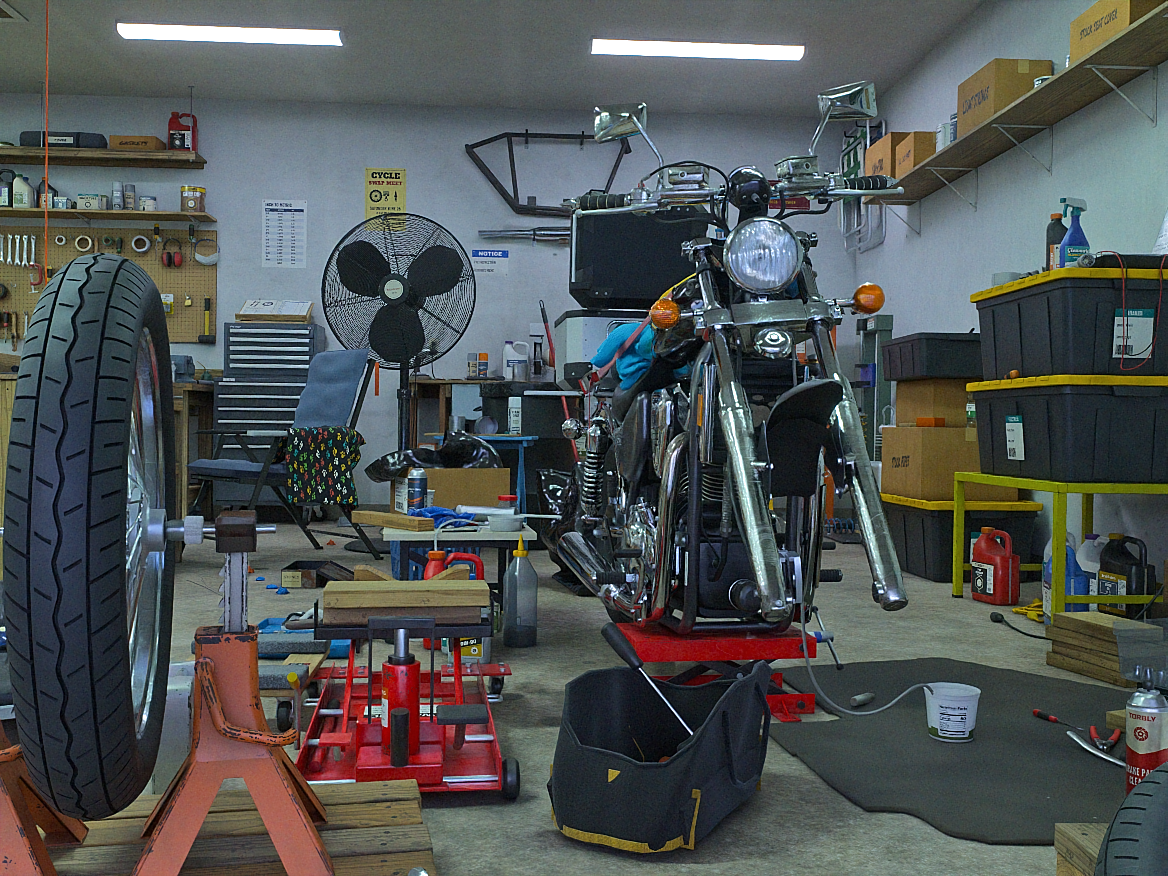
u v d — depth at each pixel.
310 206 7.573
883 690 2.811
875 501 2.040
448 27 6.111
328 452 5.170
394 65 6.771
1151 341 3.665
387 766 1.919
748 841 1.785
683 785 1.696
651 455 2.929
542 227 7.580
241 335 7.221
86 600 1.068
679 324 2.527
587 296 3.537
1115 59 4.032
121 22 6.055
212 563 5.196
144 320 1.376
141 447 1.580
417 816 1.556
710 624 2.568
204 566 5.085
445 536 3.407
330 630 2.337
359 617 2.332
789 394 1.958
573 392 3.609
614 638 2.081
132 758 1.192
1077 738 2.315
